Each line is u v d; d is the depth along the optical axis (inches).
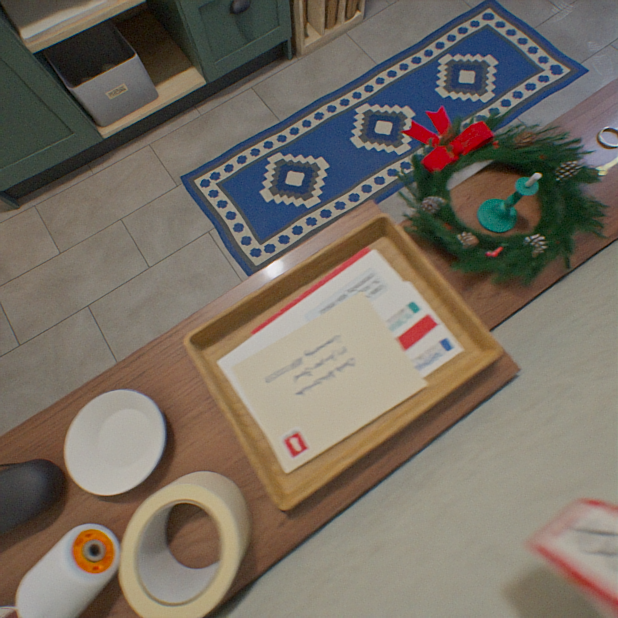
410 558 7.75
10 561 12.59
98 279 51.28
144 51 58.09
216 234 52.61
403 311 14.18
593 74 57.96
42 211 55.23
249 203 53.71
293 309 14.42
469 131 30.44
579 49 59.61
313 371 13.57
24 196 56.20
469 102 57.77
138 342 48.12
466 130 30.55
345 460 11.87
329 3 58.29
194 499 11.14
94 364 47.47
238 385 13.60
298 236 51.61
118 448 13.21
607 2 62.14
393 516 10.06
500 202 31.42
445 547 7.31
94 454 13.09
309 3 59.35
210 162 56.38
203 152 57.32
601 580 2.73
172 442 13.48
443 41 61.61
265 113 59.15
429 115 32.34
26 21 41.73
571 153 29.98
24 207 55.58
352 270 14.82
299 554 12.08
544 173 30.04
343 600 7.99
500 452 9.42
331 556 10.34
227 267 50.89
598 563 2.86
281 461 12.65
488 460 9.45
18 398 46.57
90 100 49.55
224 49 53.30
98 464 12.95
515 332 22.39
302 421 13.03
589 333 13.51
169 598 10.55
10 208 55.61
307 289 14.86
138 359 14.53
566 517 3.47
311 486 11.60
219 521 10.92
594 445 7.29
